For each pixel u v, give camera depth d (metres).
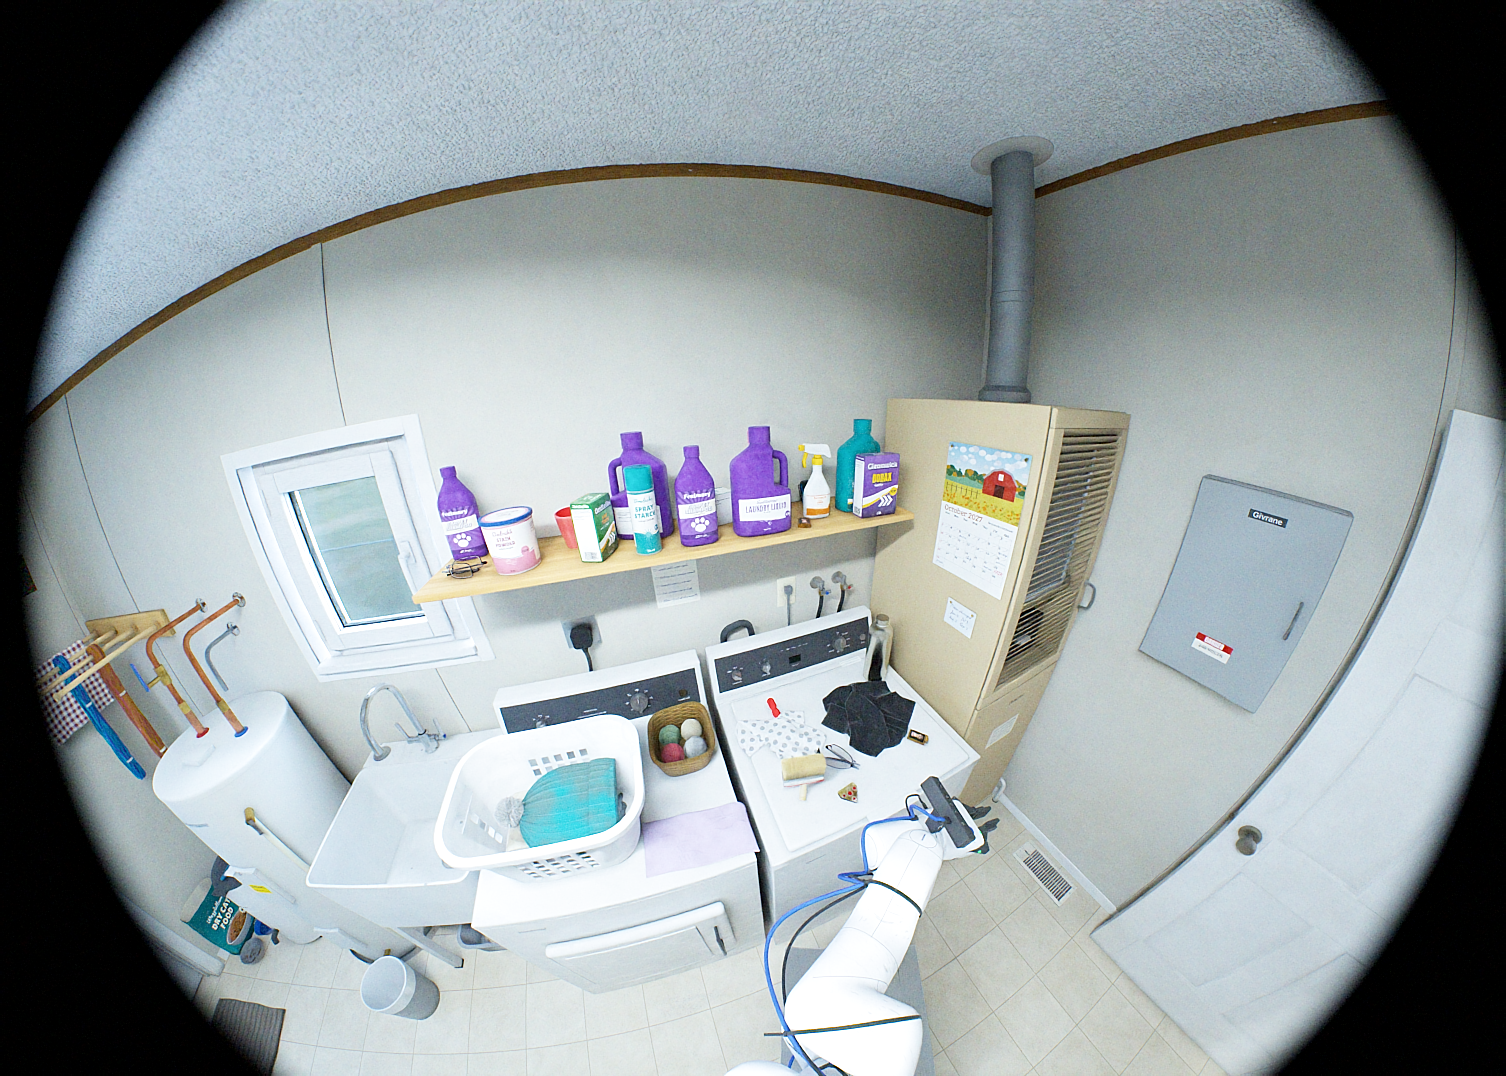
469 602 0.915
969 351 1.297
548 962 0.593
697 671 1.121
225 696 0.618
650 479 0.785
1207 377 0.640
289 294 0.502
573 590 1.032
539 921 0.517
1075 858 1.035
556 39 0.323
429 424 0.753
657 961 0.686
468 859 0.452
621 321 0.857
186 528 0.488
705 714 0.998
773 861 0.675
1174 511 0.779
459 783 0.601
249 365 0.499
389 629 0.845
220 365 0.456
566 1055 0.563
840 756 0.913
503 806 0.608
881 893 0.354
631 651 1.169
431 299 0.666
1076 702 1.105
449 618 0.931
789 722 1.007
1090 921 0.838
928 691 1.187
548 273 0.754
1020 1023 0.599
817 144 0.743
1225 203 0.462
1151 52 0.280
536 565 0.773
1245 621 0.561
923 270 1.115
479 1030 0.558
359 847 0.634
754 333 0.991
